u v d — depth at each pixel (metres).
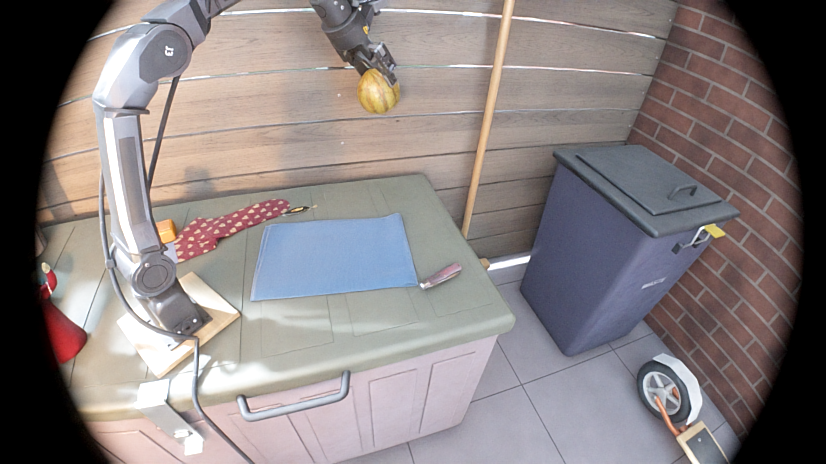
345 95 0.799
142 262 0.394
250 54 0.674
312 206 0.786
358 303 0.579
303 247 0.669
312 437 0.663
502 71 0.889
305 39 0.692
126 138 0.338
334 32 0.552
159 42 0.315
